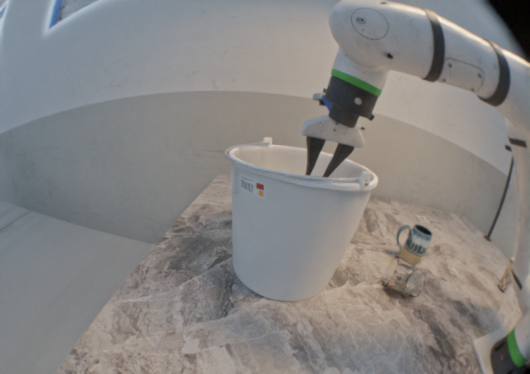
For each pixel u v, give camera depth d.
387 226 0.745
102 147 1.430
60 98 1.297
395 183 1.076
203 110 1.170
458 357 0.181
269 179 0.317
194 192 1.432
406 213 0.880
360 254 0.578
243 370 0.285
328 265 0.379
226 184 1.075
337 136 0.376
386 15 0.103
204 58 1.015
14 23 0.847
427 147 0.902
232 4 0.807
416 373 0.205
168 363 0.288
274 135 1.152
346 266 0.530
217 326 0.369
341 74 0.274
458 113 0.698
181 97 1.155
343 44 0.168
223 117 1.167
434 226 0.757
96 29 0.970
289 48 0.892
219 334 0.353
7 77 1.259
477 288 0.338
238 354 0.314
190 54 1.015
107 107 1.271
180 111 1.199
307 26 0.795
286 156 0.553
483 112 0.572
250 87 1.052
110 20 0.928
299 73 0.952
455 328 0.255
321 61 0.885
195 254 0.569
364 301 0.410
